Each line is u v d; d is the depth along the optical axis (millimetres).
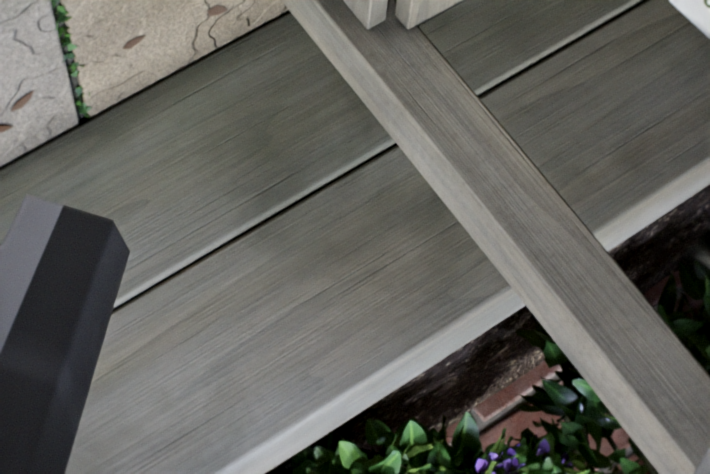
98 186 1401
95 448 1280
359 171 1425
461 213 1139
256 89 1461
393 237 1394
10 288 93
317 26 1200
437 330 1351
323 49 1217
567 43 1513
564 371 1750
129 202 1395
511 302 1412
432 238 1395
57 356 88
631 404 1042
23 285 94
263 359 1329
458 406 1902
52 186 1398
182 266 1369
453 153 1115
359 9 1154
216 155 1424
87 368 91
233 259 1374
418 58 1154
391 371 1344
